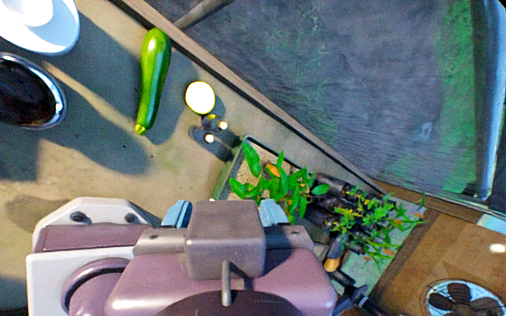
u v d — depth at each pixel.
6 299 0.483
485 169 0.814
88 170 0.460
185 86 0.492
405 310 1.365
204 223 0.086
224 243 0.077
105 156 0.467
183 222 0.143
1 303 0.481
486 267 1.148
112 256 0.392
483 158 0.731
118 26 0.393
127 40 0.408
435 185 5.089
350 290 0.495
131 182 0.522
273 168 0.607
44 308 0.367
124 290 0.081
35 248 0.350
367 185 1.264
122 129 0.462
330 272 1.436
